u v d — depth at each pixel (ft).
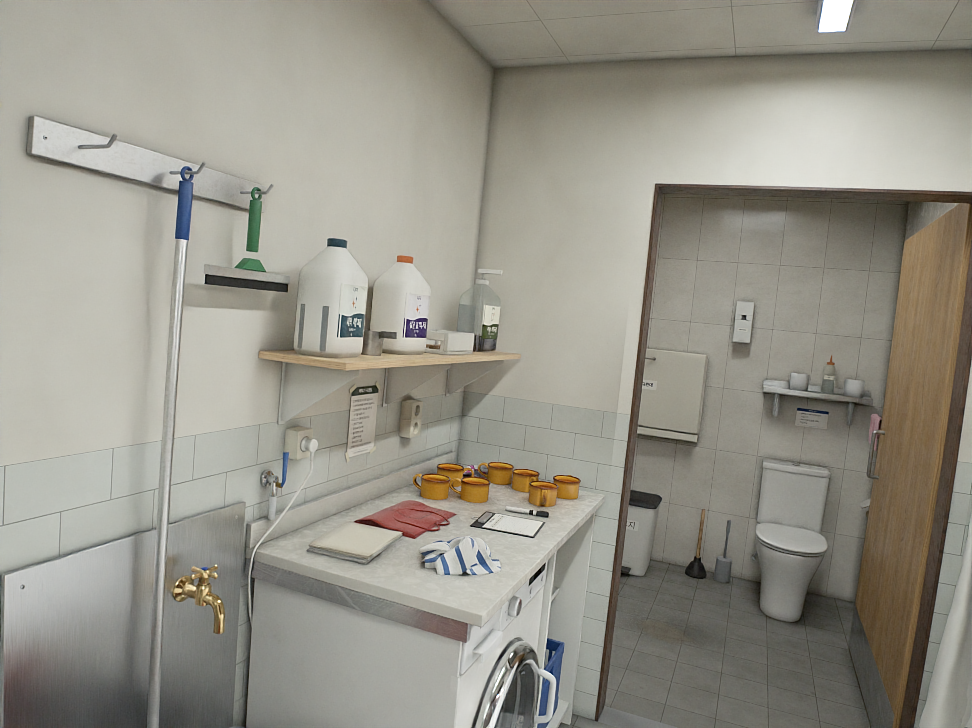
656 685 9.242
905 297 9.883
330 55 5.514
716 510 13.907
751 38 6.976
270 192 5.052
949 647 5.640
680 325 14.114
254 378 5.125
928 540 7.312
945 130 6.707
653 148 7.855
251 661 5.338
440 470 7.679
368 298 6.484
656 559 14.405
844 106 7.065
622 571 13.230
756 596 12.837
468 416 8.849
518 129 8.496
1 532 3.431
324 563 5.064
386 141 6.457
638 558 13.334
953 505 6.753
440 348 6.721
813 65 7.170
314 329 5.038
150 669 4.254
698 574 13.535
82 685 3.927
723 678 9.584
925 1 5.803
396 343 6.100
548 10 6.832
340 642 4.996
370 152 6.227
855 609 10.675
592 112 8.125
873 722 8.392
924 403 8.065
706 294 13.897
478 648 4.791
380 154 6.387
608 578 8.172
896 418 9.533
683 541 14.178
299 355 5.040
